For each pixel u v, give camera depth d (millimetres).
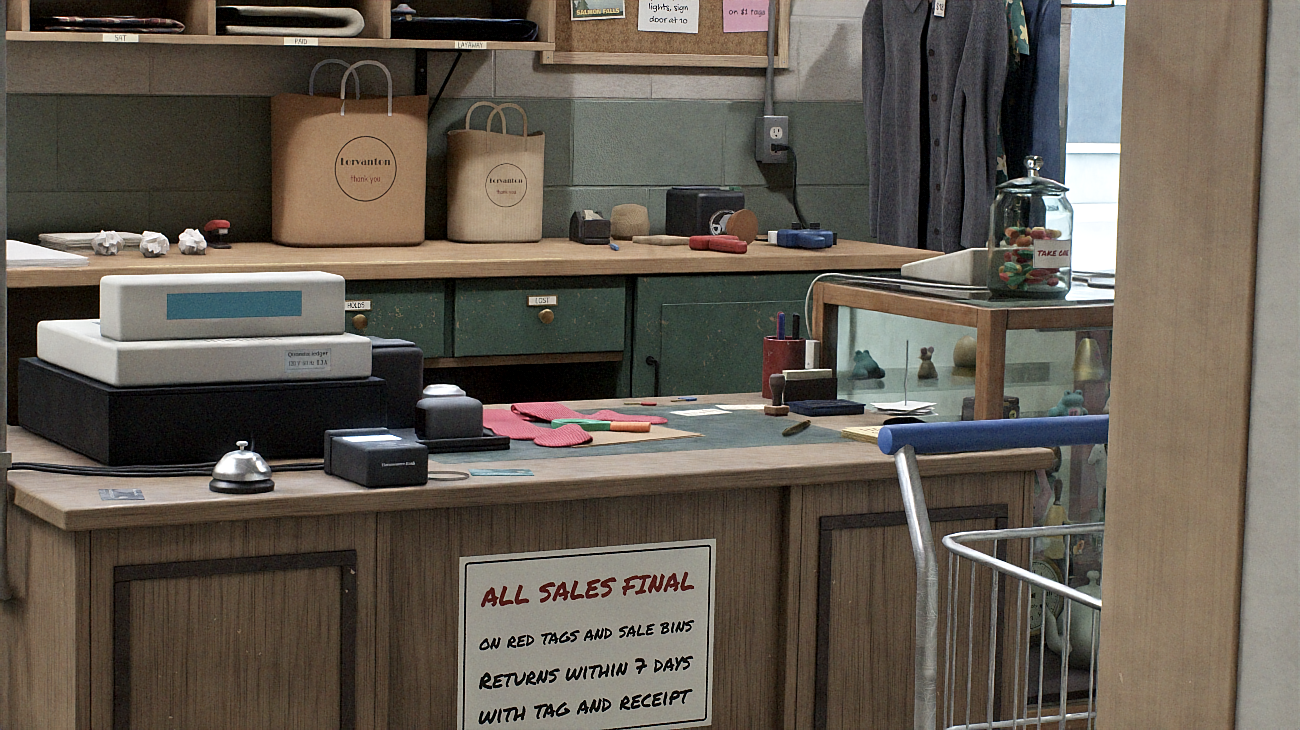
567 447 4162
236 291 3992
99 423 3890
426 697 3842
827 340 4881
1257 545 1659
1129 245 1747
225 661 3674
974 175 6502
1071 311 4518
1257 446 1656
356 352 4036
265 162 6237
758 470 4010
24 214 5990
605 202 6653
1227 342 1670
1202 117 1682
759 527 4068
